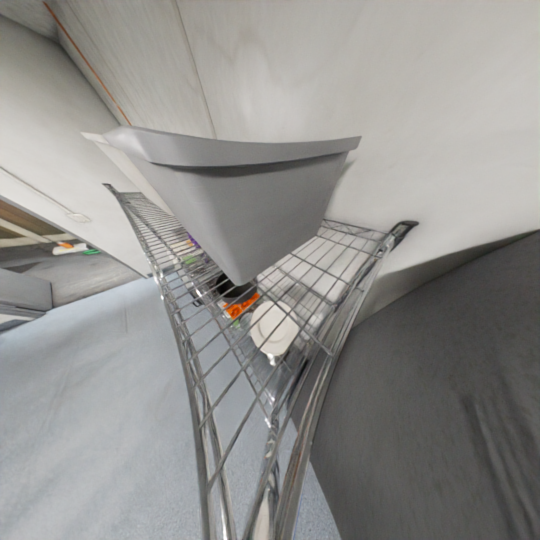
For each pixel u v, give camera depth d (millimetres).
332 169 200
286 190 152
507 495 132
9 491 1254
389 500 189
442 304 252
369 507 207
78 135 1691
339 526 243
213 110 549
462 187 248
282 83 346
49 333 1982
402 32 236
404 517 173
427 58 230
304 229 246
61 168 1710
